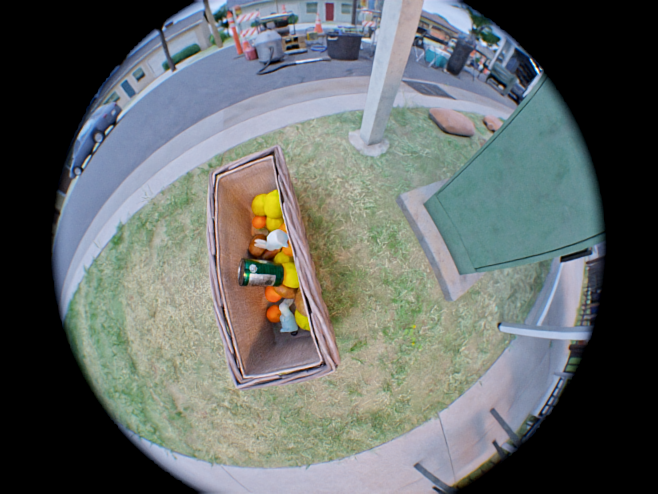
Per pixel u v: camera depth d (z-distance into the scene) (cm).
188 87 126.9
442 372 45.3
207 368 44.7
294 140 74.2
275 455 31.1
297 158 64.4
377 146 72.1
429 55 149.9
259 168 40.9
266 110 84.2
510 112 143.4
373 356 48.5
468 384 41.4
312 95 89.8
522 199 20.8
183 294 52.0
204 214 62.6
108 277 47.9
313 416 41.3
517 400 30.7
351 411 42.1
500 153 21.8
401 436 35.8
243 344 29.3
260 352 36.1
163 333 46.8
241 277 35.5
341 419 40.9
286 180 36.1
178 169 70.2
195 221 57.7
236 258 40.6
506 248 29.0
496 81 181.8
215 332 49.3
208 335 46.4
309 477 27.6
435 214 54.1
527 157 15.6
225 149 72.0
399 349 47.4
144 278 52.5
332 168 68.8
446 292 52.0
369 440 36.7
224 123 82.8
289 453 33.4
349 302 53.8
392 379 45.7
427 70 135.1
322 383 45.7
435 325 51.0
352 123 76.5
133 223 61.5
